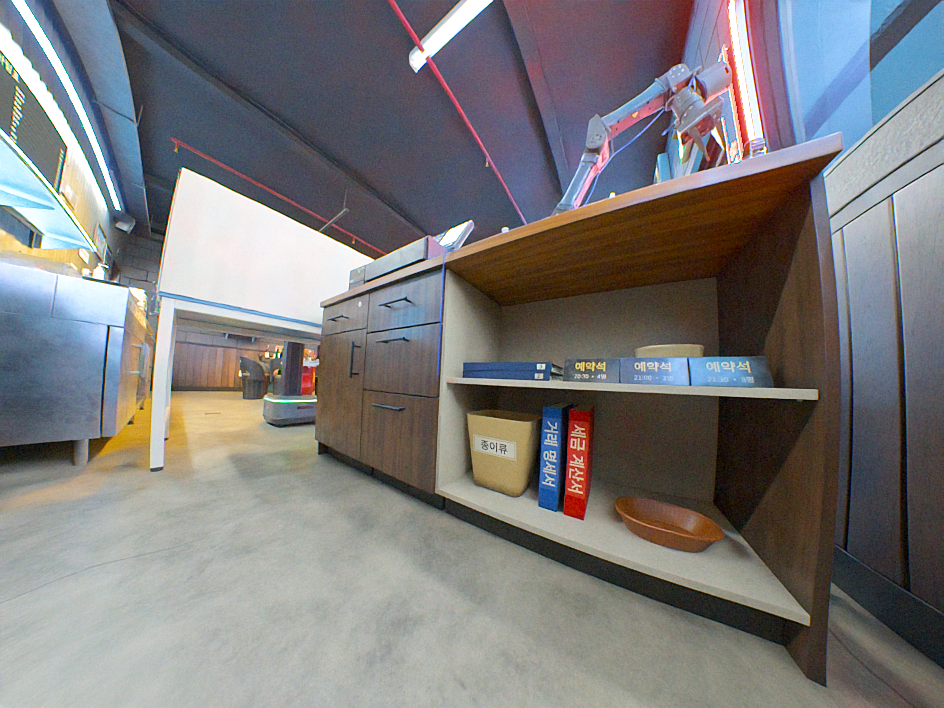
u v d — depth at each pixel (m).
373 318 0.993
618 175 2.319
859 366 0.419
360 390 1.018
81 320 0.796
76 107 1.315
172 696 0.247
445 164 2.352
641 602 0.441
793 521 0.345
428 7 1.193
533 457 0.773
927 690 0.281
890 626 0.346
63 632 0.296
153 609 0.348
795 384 0.367
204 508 0.674
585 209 0.501
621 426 0.835
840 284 0.460
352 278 1.133
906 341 0.342
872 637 0.334
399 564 0.543
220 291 1.030
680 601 0.418
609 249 0.610
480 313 0.972
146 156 2.089
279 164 2.329
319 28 1.276
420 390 0.798
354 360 1.063
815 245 0.317
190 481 0.827
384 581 0.489
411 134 2.033
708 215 0.445
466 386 0.888
